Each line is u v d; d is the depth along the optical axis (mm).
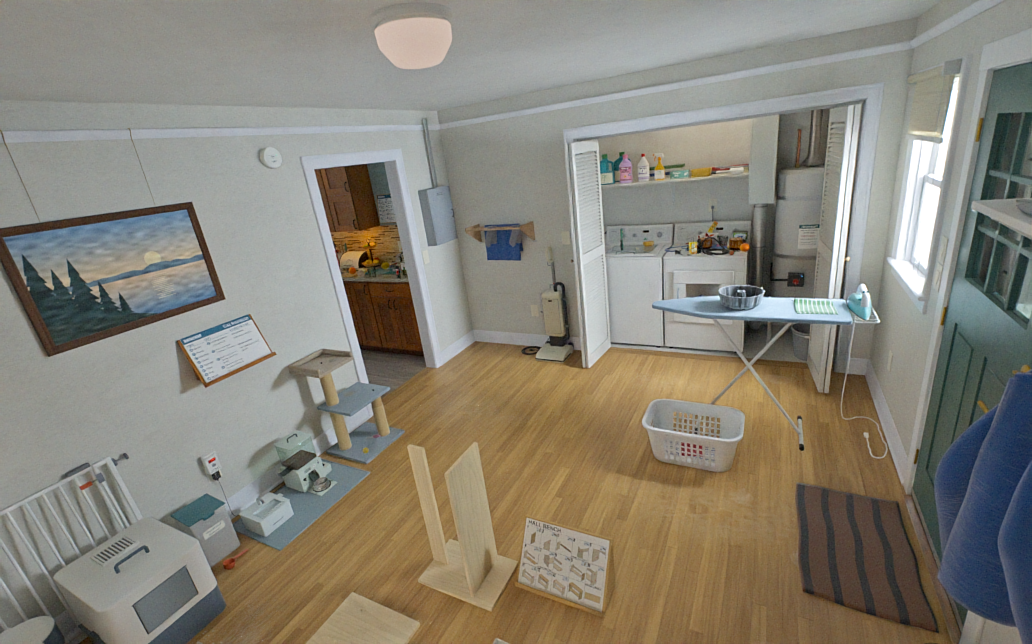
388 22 1504
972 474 1229
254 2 1305
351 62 2150
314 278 3451
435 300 4722
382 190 5241
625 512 2623
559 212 4372
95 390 2351
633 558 2330
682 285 4225
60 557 2218
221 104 2773
